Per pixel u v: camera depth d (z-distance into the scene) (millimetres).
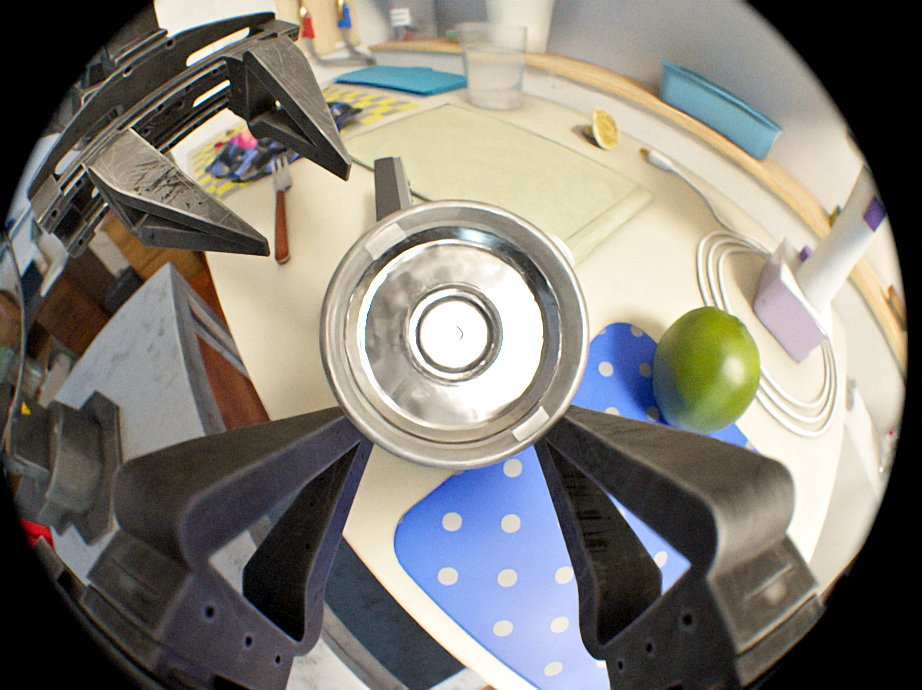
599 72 370
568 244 241
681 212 279
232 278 255
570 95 414
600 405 181
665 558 130
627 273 233
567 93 415
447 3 505
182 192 66
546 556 142
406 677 506
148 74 51
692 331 133
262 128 107
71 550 136
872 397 158
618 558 52
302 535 60
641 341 200
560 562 139
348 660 151
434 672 515
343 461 79
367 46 639
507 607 129
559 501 71
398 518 158
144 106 56
